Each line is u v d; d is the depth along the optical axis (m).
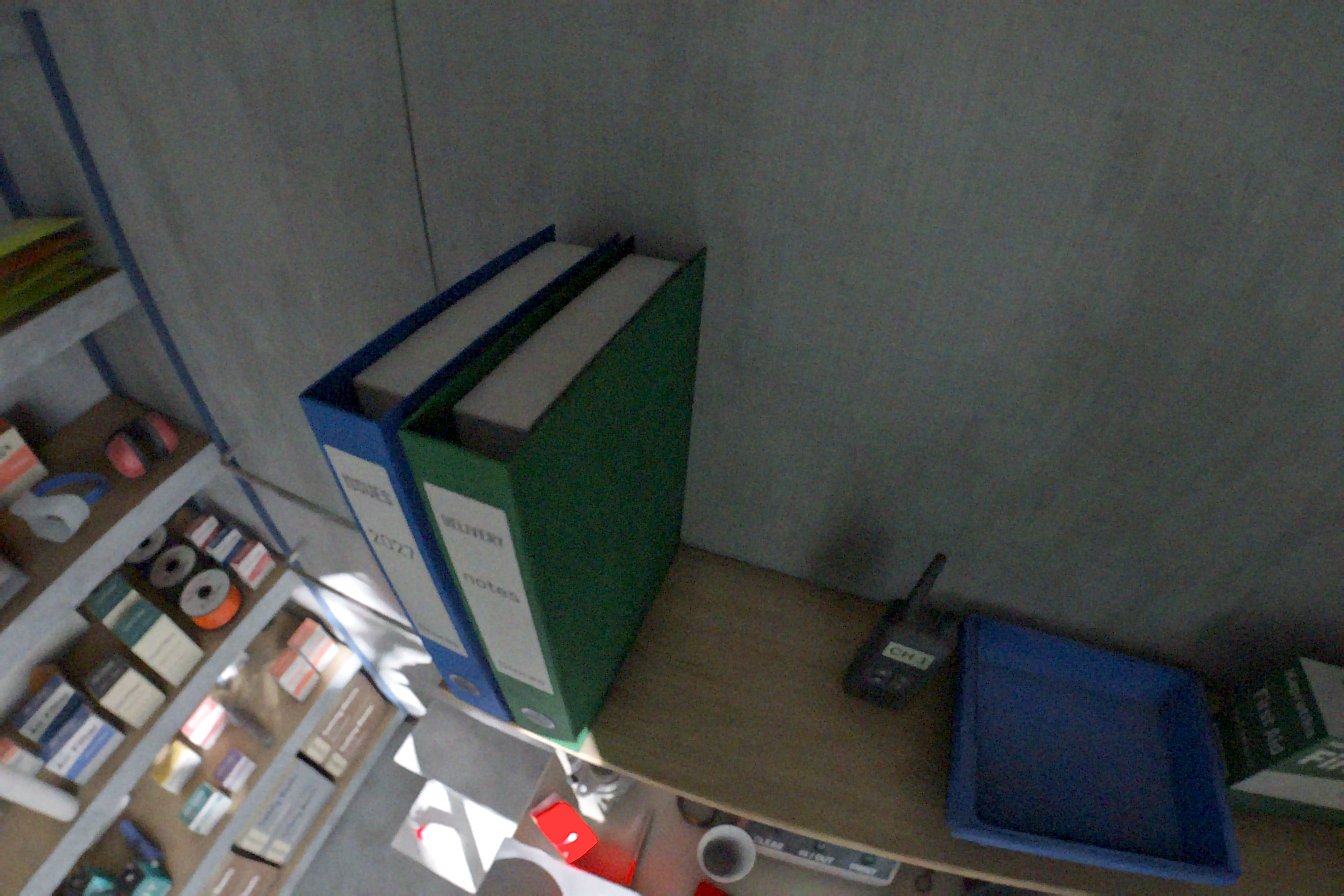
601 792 0.775
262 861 1.187
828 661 0.483
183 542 1.135
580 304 0.309
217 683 1.235
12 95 0.489
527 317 0.276
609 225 0.380
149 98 0.424
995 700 0.447
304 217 0.468
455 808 1.333
